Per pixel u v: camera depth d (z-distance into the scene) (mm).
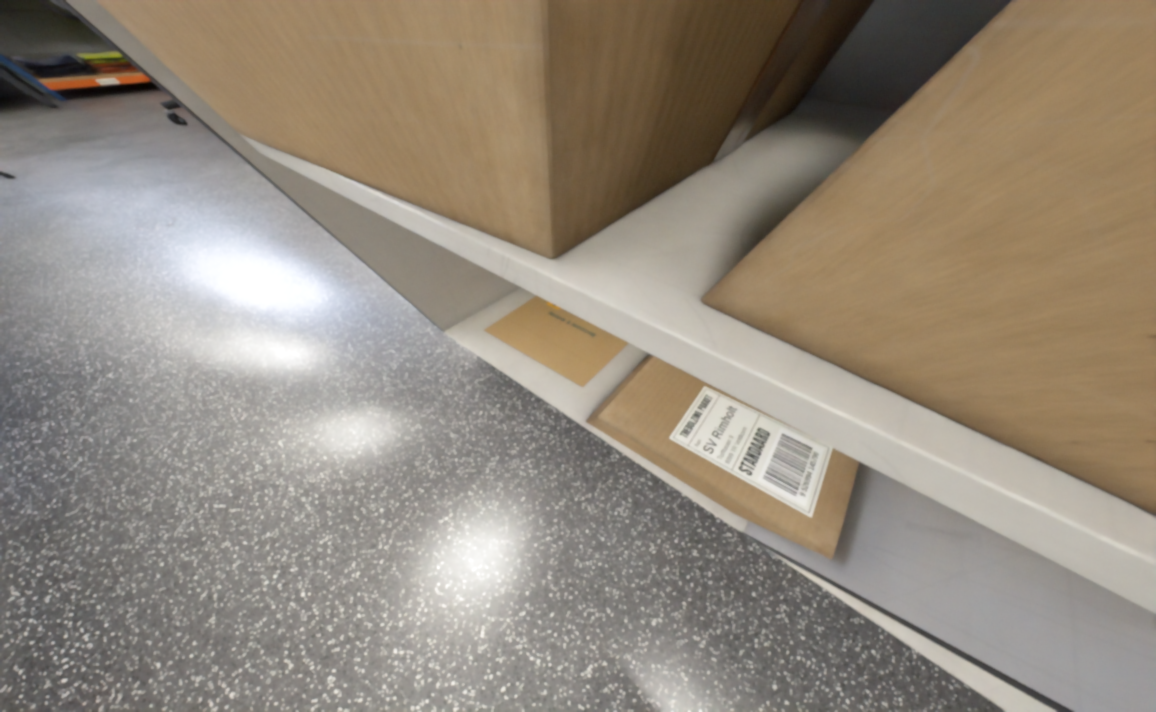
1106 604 115
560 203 62
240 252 736
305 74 67
